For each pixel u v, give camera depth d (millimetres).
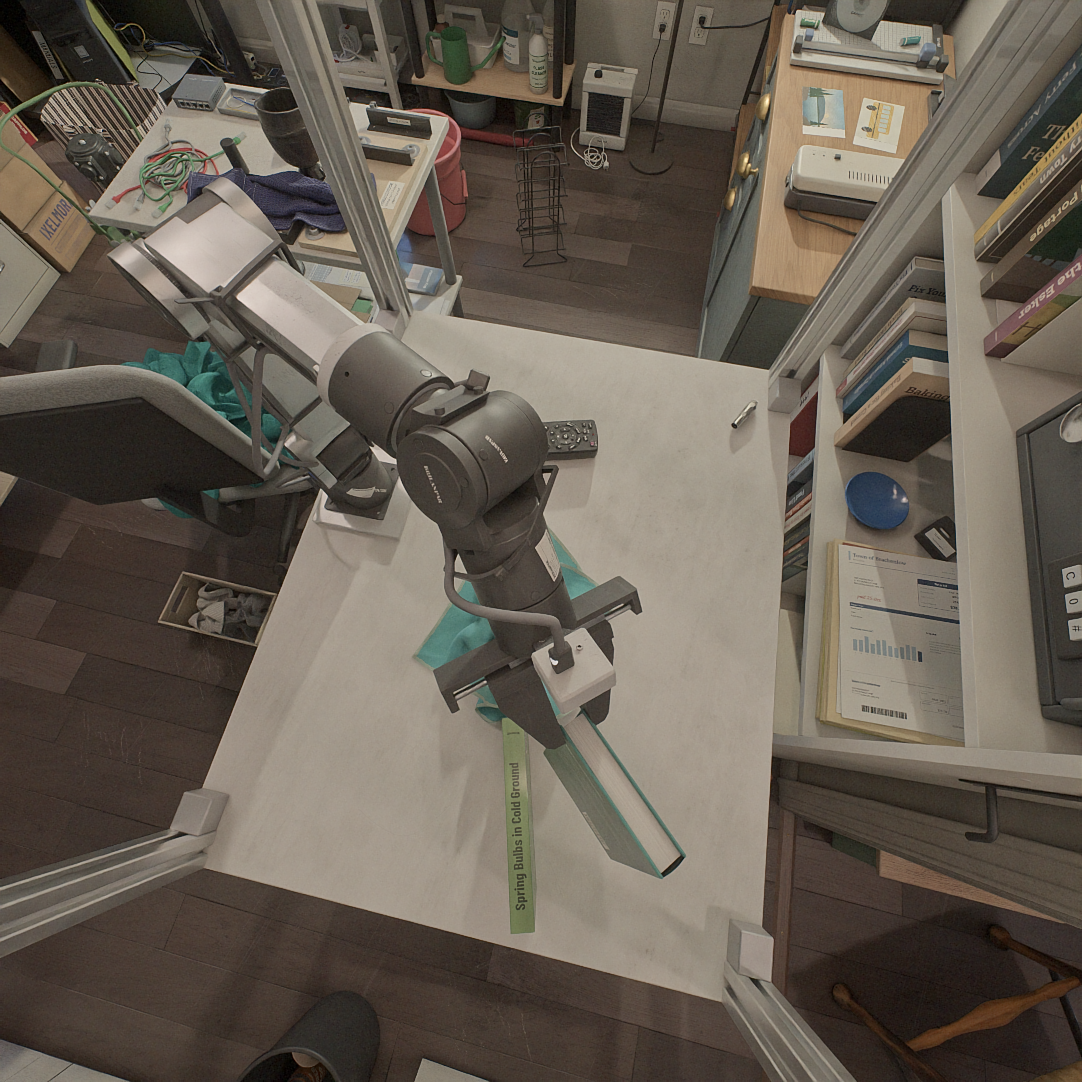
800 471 1104
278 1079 1139
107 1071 1215
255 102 1089
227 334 421
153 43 2378
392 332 810
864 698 762
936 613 805
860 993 1262
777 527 731
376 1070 1214
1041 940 1298
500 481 271
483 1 2109
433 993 1264
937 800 877
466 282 2035
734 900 579
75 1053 1227
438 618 688
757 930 550
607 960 560
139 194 1221
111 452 844
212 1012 1252
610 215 2155
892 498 892
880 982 1270
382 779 622
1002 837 725
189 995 1264
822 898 1329
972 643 484
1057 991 1075
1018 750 452
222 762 629
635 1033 1237
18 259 1902
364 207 652
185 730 1471
